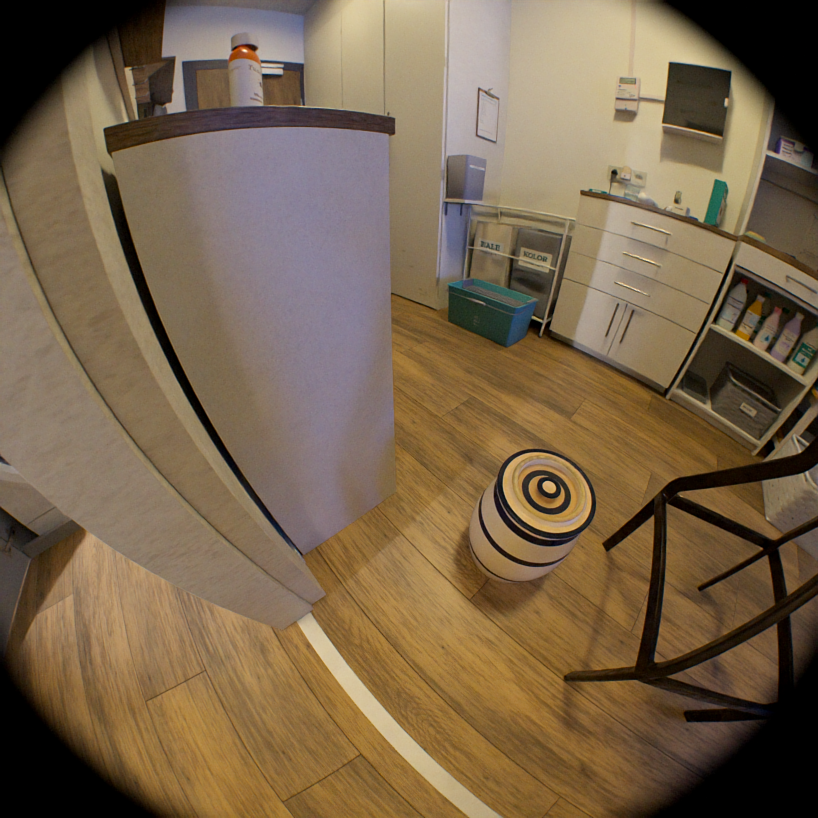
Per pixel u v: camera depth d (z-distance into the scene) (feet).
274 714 1.126
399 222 5.460
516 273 4.935
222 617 1.592
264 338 1.053
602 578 1.826
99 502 0.476
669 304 3.081
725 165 1.892
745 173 1.708
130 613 1.411
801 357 1.753
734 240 1.937
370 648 1.552
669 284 2.957
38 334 0.267
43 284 0.257
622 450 2.905
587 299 4.124
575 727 1.005
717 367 3.413
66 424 0.366
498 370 4.172
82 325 0.350
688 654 0.603
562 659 1.398
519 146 4.316
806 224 1.277
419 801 0.744
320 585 1.892
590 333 4.355
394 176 4.877
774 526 1.718
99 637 1.160
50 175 0.176
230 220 0.730
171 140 0.461
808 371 1.718
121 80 0.563
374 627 1.670
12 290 0.199
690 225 2.332
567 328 4.667
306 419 1.426
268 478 1.434
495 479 1.770
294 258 0.962
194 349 0.869
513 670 1.393
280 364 1.166
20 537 1.341
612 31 1.661
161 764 0.625
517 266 4.853
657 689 1.038
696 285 2.640
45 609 1.099
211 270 0.777
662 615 1.465
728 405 2.871
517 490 1.491
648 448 2.906
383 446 2.048
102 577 1.559
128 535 0.568
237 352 0.999
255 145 0.631
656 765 0.604
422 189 4.592
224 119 0.518
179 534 0.706
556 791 0.684
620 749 0.793
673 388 3.548
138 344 0.461
